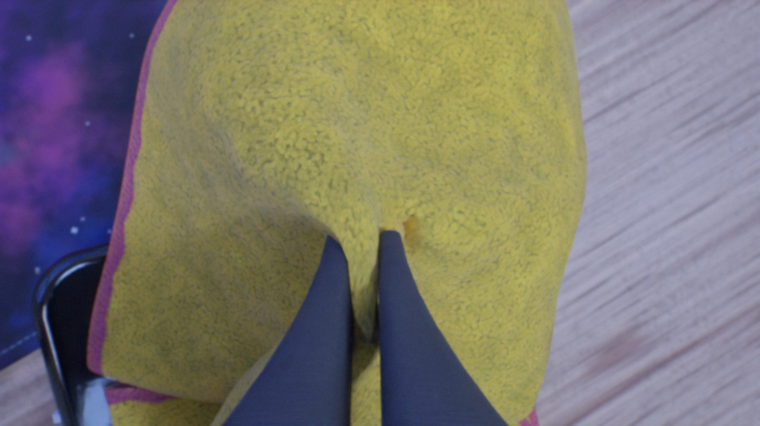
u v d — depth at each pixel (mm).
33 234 196
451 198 103
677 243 217
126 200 146
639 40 208
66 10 189
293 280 121
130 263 149
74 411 158
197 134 112
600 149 211
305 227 106
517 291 120
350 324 87
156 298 149
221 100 102
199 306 144
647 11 207
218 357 148
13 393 205
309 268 117
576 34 206
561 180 122
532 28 129
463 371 70
